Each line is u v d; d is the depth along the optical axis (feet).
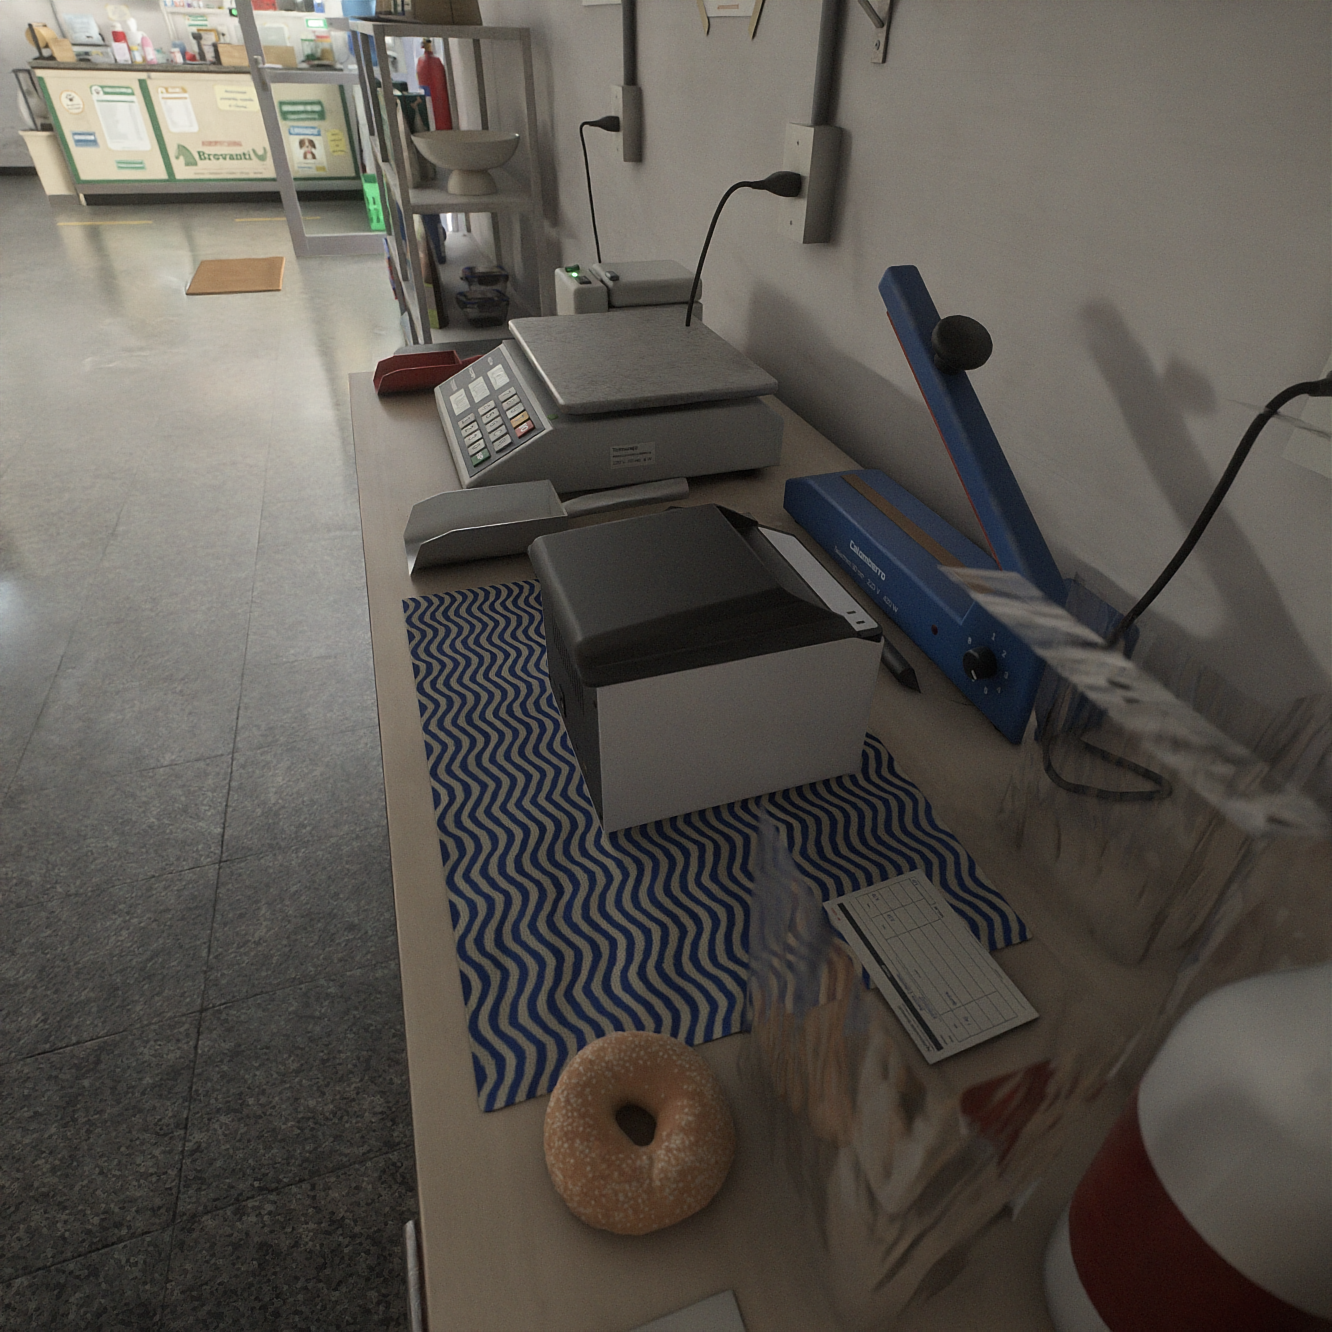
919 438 3.072
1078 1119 1.339
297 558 8.217
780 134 3.650
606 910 1.631
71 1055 4.254
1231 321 1.889
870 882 1.696
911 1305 1.142
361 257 18.857
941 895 1.670
